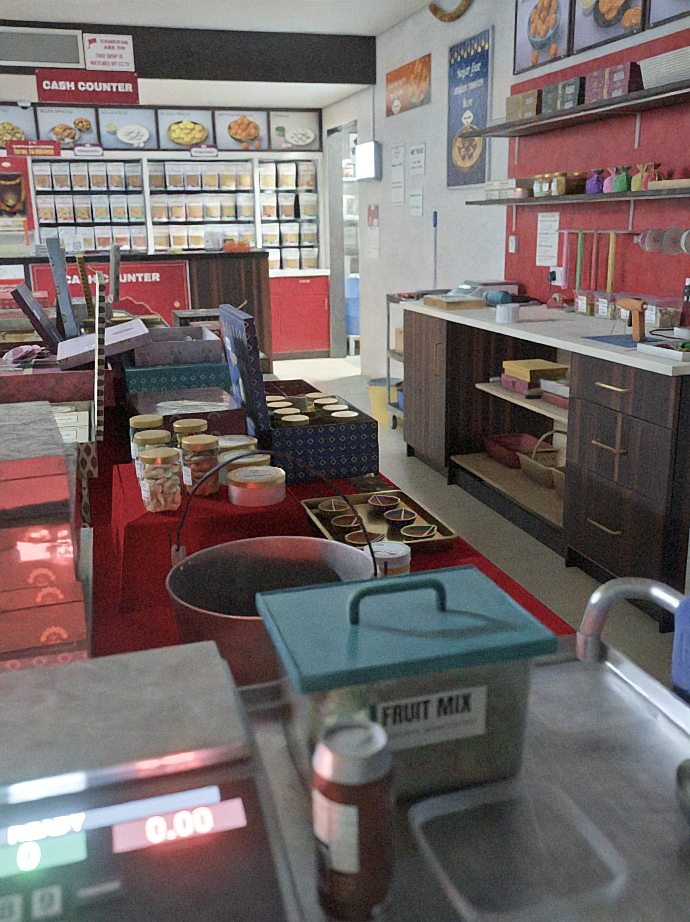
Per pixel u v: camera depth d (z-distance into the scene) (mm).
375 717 709
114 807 613
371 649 715
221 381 2447
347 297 8912
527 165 4682
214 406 2033
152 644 1329
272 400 2346
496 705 750
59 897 556
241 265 6614
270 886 574
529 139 4639
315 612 784
